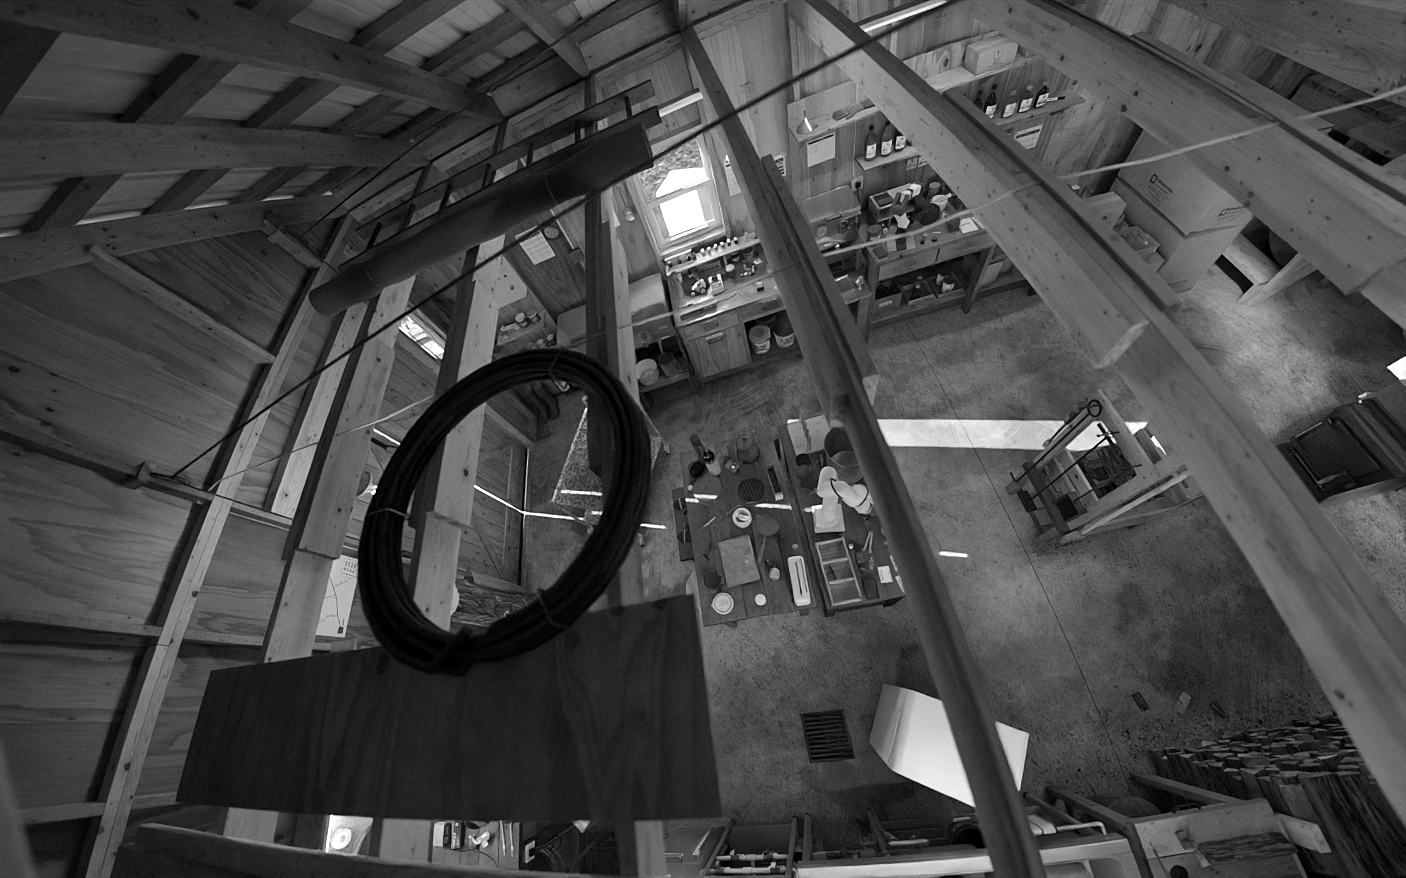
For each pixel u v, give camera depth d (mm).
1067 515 2142
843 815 2396
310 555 1376
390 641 916
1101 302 796
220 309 1944
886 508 809
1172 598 2245
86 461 1340
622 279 1447
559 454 4381
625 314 1363
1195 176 2276
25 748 1078
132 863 930
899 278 3818
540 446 4525
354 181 2627
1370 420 1764
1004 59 2171
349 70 1267
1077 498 1978
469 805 781
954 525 2848
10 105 834
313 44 1136
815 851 2223
